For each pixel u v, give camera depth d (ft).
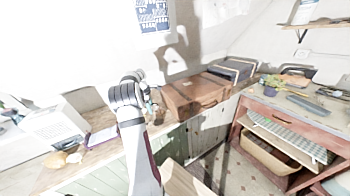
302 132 2.151
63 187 1.803
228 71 3.163
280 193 3.138
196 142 3.521
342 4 2.184
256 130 3.286
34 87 2.103
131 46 2.246
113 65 2.521
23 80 1.871
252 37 3.768
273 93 2.511
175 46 2.915
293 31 2.891
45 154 2.999
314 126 1.964
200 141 3.635
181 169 1.865
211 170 3.830
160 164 3.043
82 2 1.301
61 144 1.990
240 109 3.451
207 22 1.321
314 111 2.046
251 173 3.620
